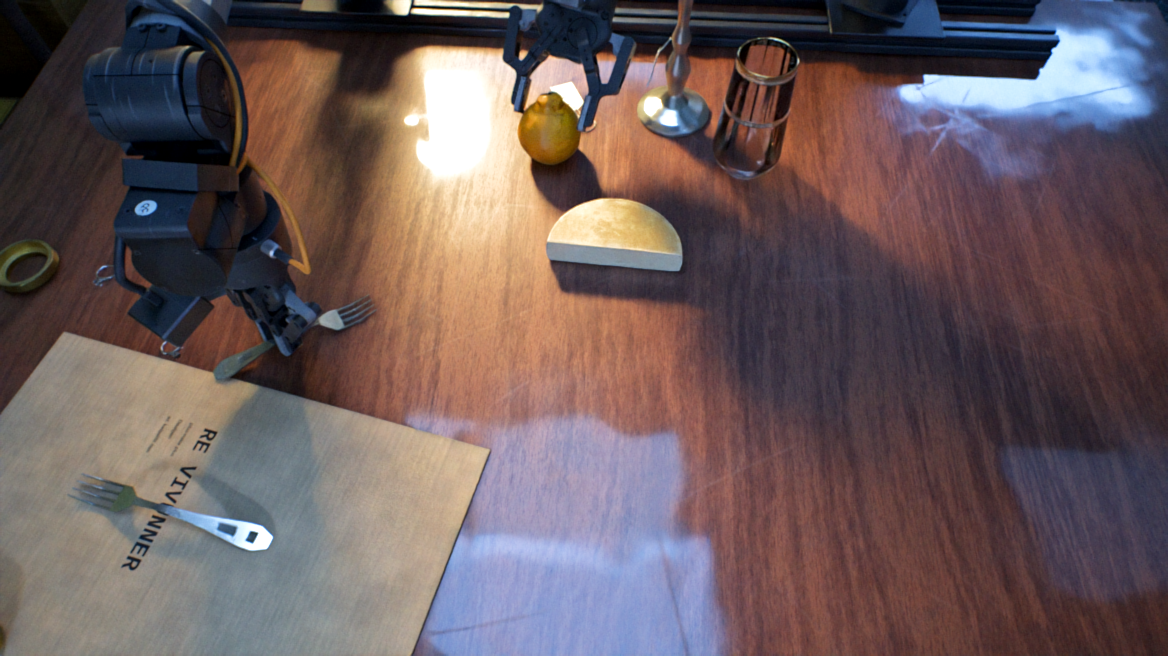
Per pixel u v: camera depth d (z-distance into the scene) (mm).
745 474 664
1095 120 892
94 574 618
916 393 705
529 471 667
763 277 776
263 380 716
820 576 618
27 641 592
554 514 646
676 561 625
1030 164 856
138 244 487
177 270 509
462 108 908
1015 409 696
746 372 718
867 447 677
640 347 733
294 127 892
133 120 474
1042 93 917
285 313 695
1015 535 635
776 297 762
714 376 716
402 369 721
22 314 756
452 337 740
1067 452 674
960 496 653
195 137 490
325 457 671
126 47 478
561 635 595
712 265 784
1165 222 811
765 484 660
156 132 483
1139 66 942
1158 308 753
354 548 629
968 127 887
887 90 921
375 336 741
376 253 794
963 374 715
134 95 465
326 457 671
